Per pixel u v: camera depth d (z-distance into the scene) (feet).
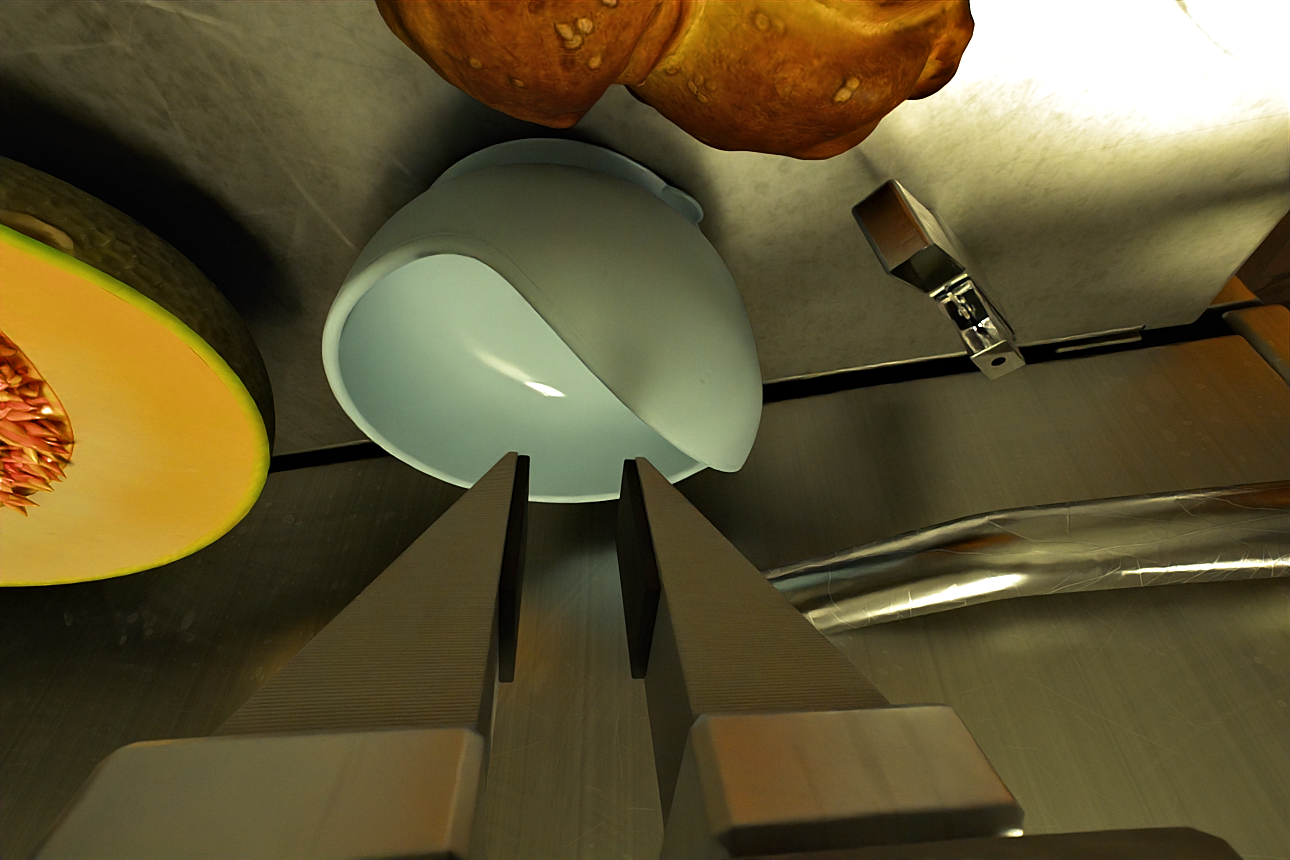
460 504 0.267
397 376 0.631
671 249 0.438
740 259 0.666
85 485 0.583
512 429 0.742
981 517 0.559
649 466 0.322
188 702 0.761
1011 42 0.489
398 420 0.626
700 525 0.276
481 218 0.404
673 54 0.343
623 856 0.572
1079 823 0.522
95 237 0.458
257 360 0.585
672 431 0.435
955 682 0.602
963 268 0.536
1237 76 0.521
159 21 0.460
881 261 0.475
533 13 0.284
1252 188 0.613
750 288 0.702
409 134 0.535
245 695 0.751
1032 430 0.750
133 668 0.808
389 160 0.555
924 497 0.726
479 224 0.399
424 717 0.169
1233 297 0.808
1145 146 0.569
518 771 0.635
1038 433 0.746
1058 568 0.515
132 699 0.781
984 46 0.490
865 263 0.676
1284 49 0.505
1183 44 0.497
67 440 0.541
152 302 0.467
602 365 0.392
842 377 0.908
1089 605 0.620
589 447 0.751
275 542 0.889
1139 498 0.537
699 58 0.341
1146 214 0.633
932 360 0.823
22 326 0.461
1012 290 0.717
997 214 0.626
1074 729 0.561
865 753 0.165
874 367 0.830
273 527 0.907
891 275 0.483
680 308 0.413
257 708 0.165
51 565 0.652
